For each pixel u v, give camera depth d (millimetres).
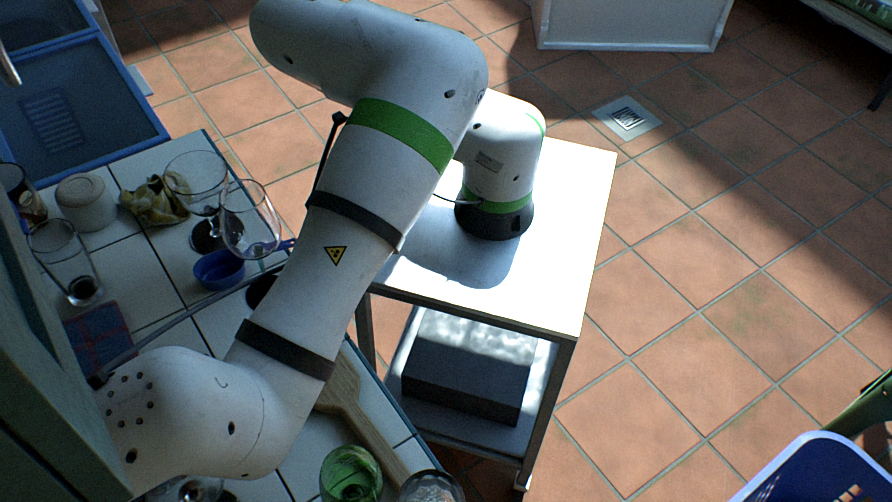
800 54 3030
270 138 2587
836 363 2077
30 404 288
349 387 1008
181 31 2973
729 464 1873
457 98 761
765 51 3035
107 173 1287
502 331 1728
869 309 2204
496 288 1235
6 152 1384
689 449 1894
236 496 932
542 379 1763
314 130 2625
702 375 2036
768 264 2304
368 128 736
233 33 2982
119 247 1183
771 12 3224
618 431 1918
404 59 755
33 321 388
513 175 1185
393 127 733
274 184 2444
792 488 1773
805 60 3004
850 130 2731
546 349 1817
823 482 1719
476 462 1852
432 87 747
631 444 1896
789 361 2076
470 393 1620
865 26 2769
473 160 1181
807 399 2000
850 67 2984
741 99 2826
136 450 555
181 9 3073
